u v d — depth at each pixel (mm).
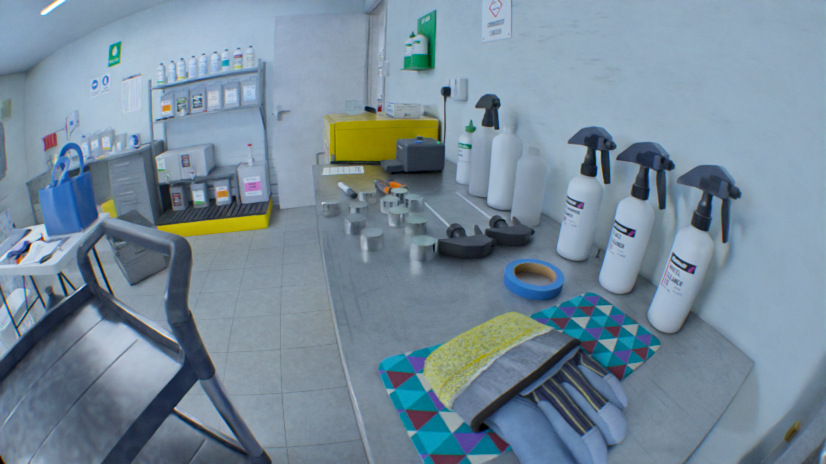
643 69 466
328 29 2799
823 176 136
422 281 535
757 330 262
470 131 1010
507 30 860
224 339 1490
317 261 2361
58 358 251
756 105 249
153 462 384
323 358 1475
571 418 240
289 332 1626
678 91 402
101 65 2025
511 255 622
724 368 269
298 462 912
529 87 827
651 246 514
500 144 793
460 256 608
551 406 256
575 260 597
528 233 661
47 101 1714
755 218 284
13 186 1451
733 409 265
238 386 1215
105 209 2262
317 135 3178
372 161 1317
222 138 2979
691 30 329
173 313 343
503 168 808
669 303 365
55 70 1628
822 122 118
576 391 272
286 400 1197
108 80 2149
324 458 951
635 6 429
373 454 245
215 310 1705
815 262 156
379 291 504
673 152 443
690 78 368
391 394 315
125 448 196
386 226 736
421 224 681
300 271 2217
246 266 2220
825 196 135
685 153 417
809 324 149
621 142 564
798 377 141
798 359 154
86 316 383
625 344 364
